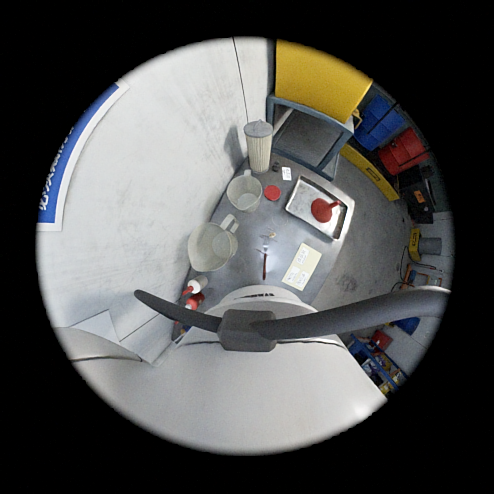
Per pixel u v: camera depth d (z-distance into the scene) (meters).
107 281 0.132
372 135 0.473
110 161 0.065
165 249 0.326
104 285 0.123
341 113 0.155
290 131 0.594
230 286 0.530
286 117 0.590
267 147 0.316
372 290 1.114
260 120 0.221
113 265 0.146
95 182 0.058
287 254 0.492
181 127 0.140
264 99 0.245
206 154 0.271
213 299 0.545
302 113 0.556
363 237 1.127
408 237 0.875
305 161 0.597
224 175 0.439
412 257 0.821
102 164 0.054
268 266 0.505
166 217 0.272
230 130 0.274
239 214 0.509
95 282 0.098
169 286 0.431
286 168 0.469
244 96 0.176
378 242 1.076
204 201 0.417
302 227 0.478
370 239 1.105
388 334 0.775
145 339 0.310
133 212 0.164
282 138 0.611
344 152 0.989
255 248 0.508
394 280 1.002
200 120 0.162
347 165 1.083
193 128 0.167
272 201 0.489
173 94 0.060
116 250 0.148
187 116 0.127
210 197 0.441
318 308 1.260
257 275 0.512
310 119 0.555
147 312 0.311
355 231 1.146
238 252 0.518
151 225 0.231
